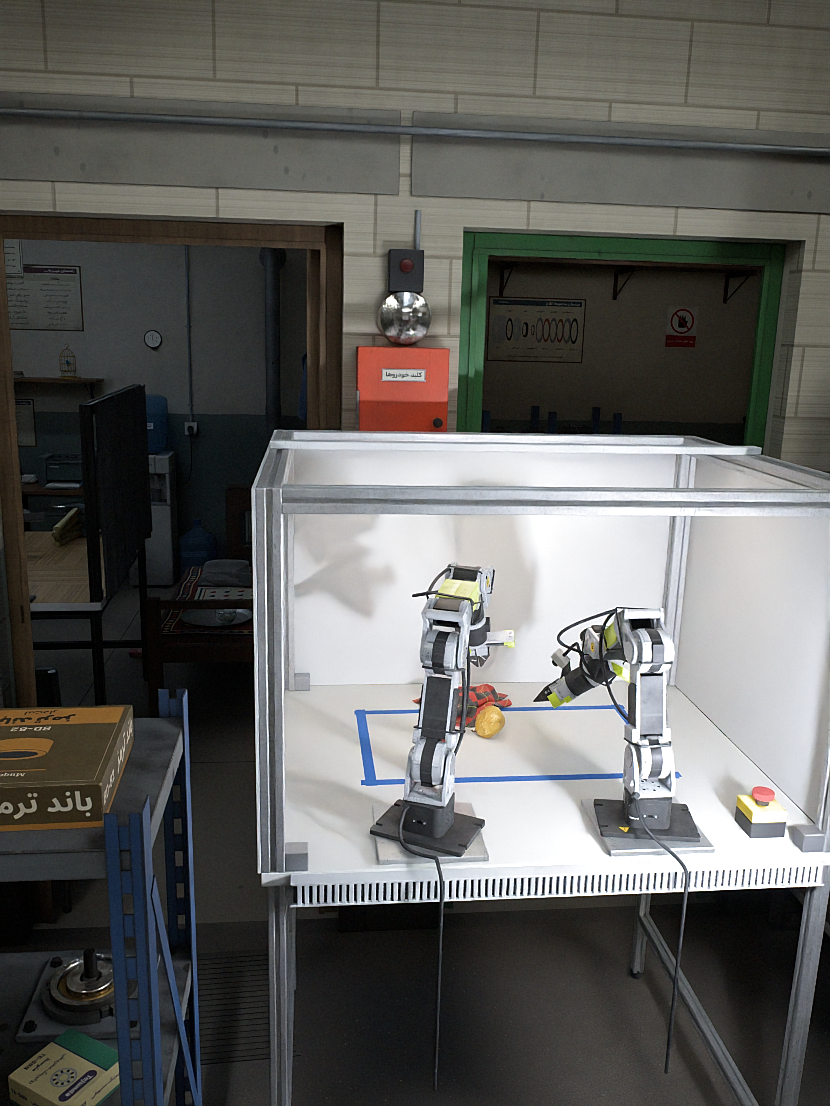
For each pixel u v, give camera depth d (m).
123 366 6.576
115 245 6.383
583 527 2.403
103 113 2.239
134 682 4.854
